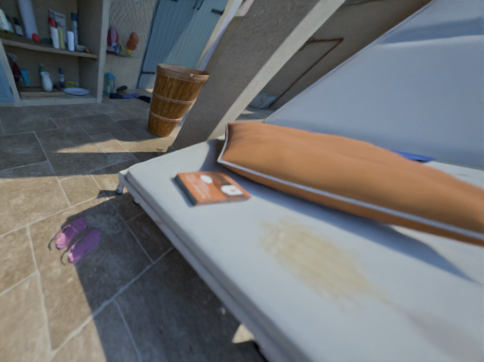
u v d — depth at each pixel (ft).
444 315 1.054
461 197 1.242
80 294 1.677
